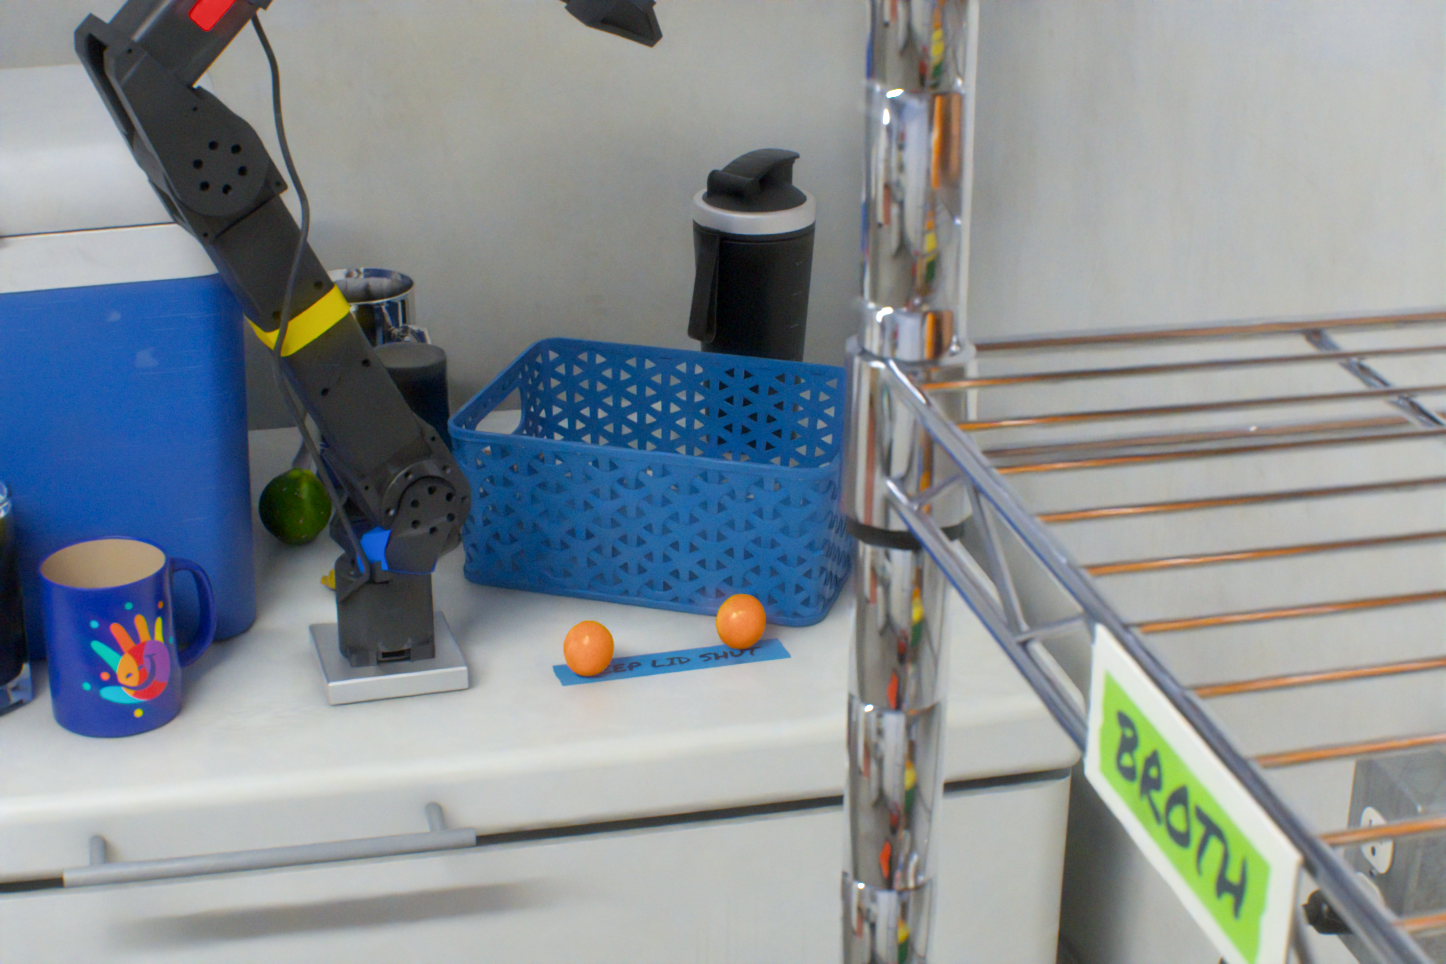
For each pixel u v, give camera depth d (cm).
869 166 54.7
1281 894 36.5
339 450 150.4
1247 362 56.1
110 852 143.4
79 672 147.1
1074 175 169.5
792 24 204.8
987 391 191.2
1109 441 58.8
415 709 153.0
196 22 135.1
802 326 190.7
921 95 53.4
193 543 158.0
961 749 154.8
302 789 145.1
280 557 174.0
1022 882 160.2
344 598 153.3
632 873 152.9
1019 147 179.7
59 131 150.6
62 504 154.6
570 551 167.1
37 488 153.7
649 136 205.4
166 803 143.3
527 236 206.1
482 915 151.4
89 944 145.8
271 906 147.7
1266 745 146.2
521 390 179.9
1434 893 121.7
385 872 148.7
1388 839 36.6
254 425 206.4
